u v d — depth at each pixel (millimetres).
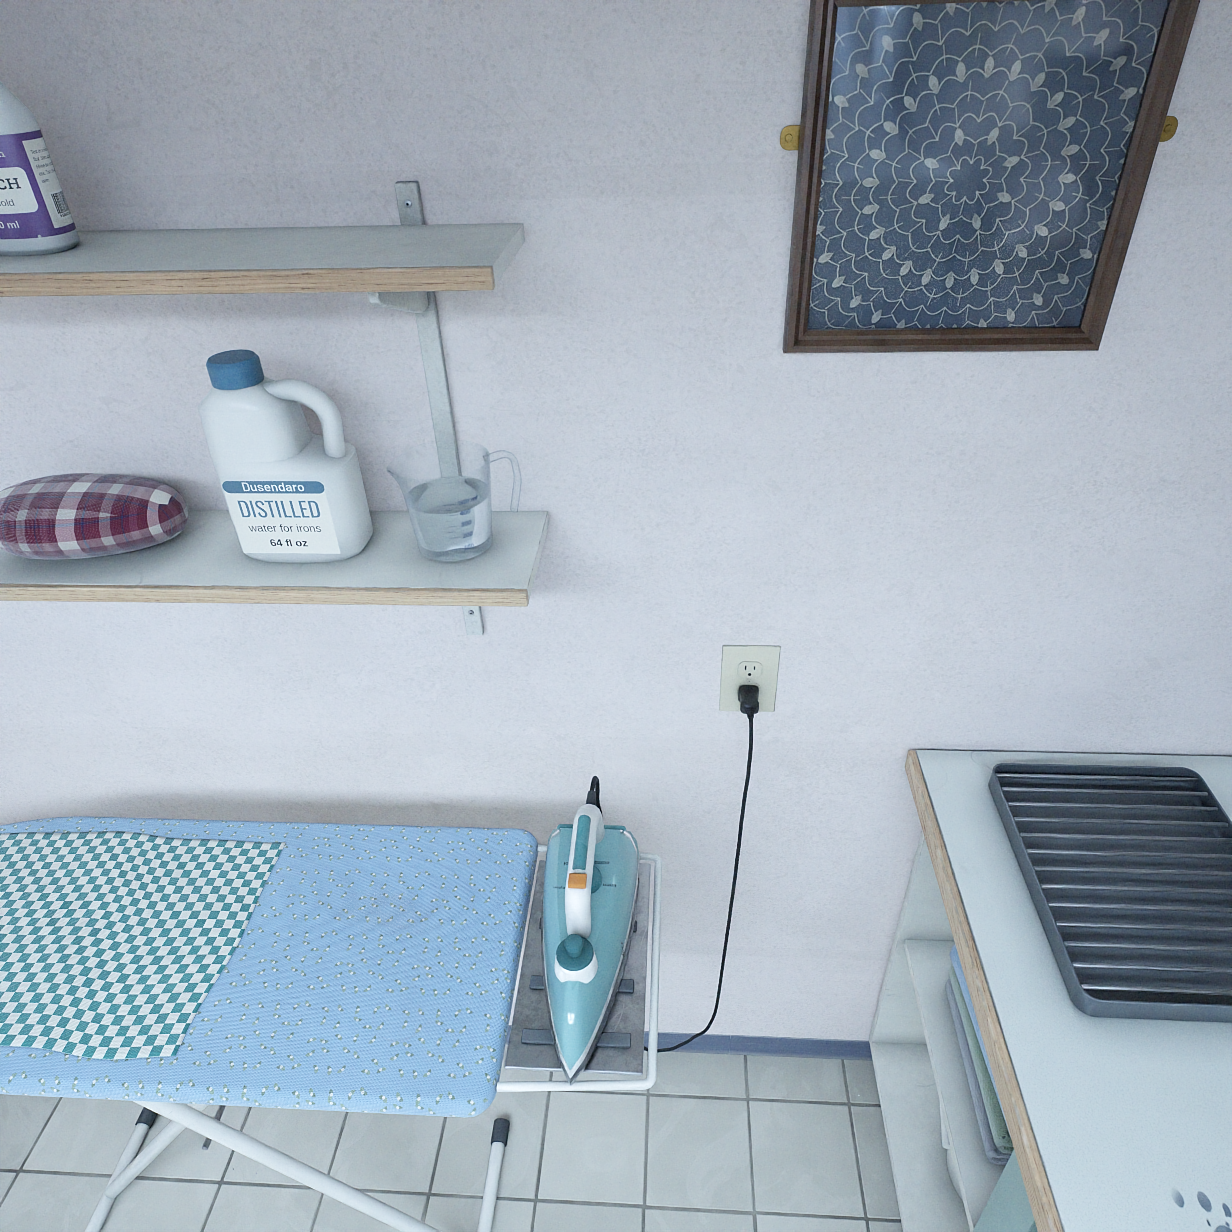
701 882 1533
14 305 1008
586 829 1005
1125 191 858
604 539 1141
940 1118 1614
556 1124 1737
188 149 902
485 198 911
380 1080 922
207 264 796
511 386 1028
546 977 997
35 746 1435
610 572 1170
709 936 1622
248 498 967
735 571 1158
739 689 1257
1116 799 1205
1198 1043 929
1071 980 966
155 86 870
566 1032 914
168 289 786
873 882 1505
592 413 1042
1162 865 1113
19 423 1095
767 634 1214
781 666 1245
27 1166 1701
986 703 1261
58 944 1069
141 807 1508
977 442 1033
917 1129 1599
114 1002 1003
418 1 816
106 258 828
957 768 1267
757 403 1022
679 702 1296
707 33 817
